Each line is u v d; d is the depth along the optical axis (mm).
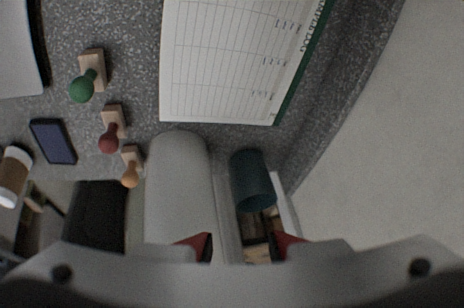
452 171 105
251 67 221
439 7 82
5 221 993
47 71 174
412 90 144
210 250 88
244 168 334
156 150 280
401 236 159
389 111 179
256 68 223
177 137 288
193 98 242
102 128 266
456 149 101
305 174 345
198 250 72
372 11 152
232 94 247
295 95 282
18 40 115
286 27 186
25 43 122
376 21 151
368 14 159
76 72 190
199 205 235
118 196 1694
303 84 268
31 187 1507
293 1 162
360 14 170
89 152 297
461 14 61
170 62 199
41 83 166
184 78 218
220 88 237
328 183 297
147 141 305
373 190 207
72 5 129
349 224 246
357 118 231
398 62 154
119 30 170
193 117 265
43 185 1648
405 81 151
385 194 188
